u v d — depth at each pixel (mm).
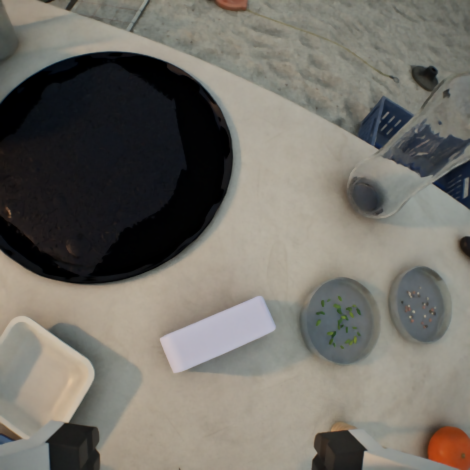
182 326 318
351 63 1507
